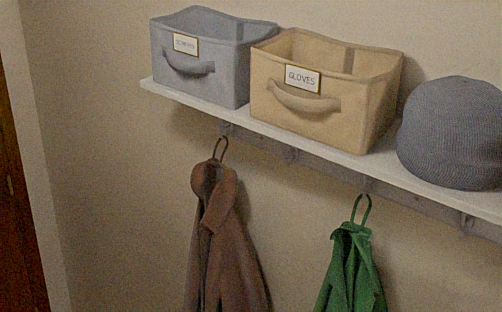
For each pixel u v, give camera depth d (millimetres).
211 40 1021
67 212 2184
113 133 1750
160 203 1703
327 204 1237
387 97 903
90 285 2274
